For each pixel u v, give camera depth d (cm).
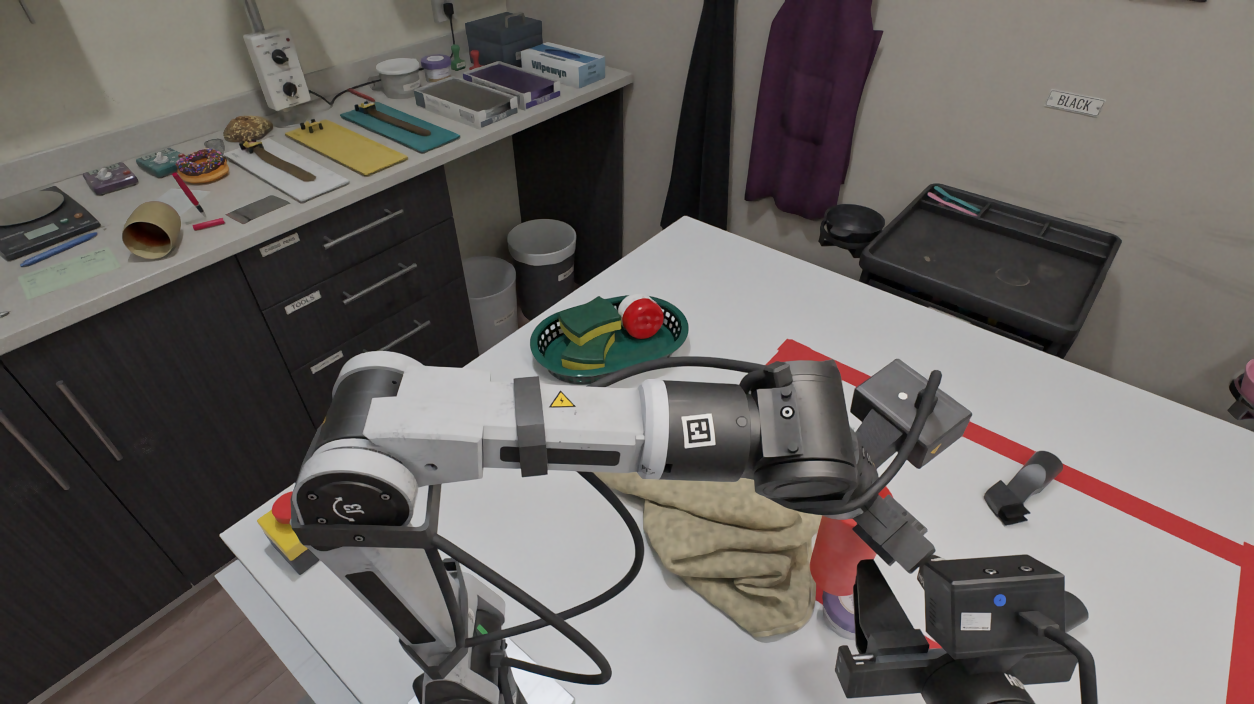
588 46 206.5
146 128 155.5
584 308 106.0
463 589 52.3
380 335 168.3
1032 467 84.6
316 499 33.2
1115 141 130.2
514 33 194.4
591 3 197.2
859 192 171.6
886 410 46.0
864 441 46.8
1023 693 37.9
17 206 131.6
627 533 81.3
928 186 148.9
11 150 139.9
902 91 151.7
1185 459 88.9
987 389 99.6
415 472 35.1
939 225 140.5
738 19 169.1
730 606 72.2
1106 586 75.1
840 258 185.6
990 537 80.2
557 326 108.4
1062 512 82.8
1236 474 86.9
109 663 154.2
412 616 46.2
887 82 152.9
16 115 138.1
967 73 141.1
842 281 121.6
